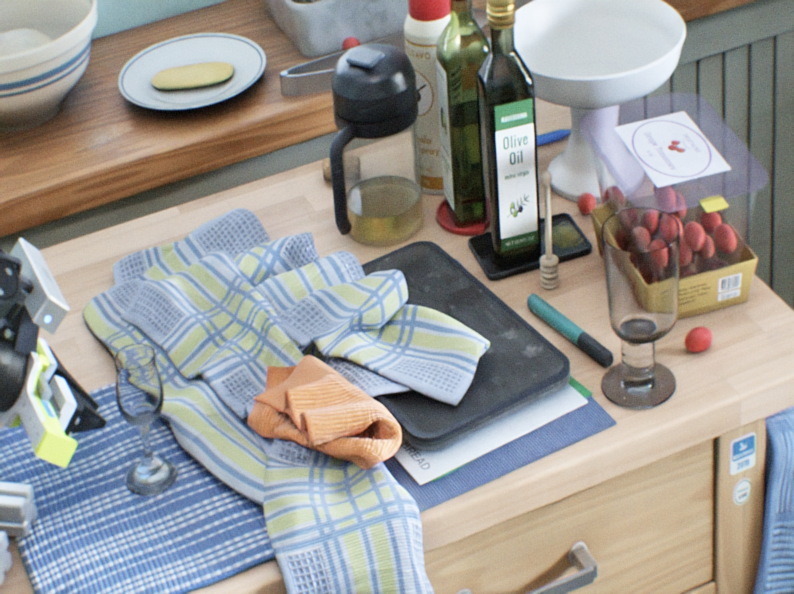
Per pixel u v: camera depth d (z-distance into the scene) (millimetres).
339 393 1775
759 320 1905
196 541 1704
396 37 2393
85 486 1782
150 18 2563
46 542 1718
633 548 1861
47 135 2315
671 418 1787
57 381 1669
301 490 1707
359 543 1662
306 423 1713
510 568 1804
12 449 1842
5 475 1807
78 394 1695
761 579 1931
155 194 2294
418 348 1872
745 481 1885
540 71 2028
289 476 1717
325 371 1797
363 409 1729
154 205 2298
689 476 1857
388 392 1811
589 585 1854
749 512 1904
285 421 1782
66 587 1666
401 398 1822
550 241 1973
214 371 1857
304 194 2202
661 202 1951
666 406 1803
